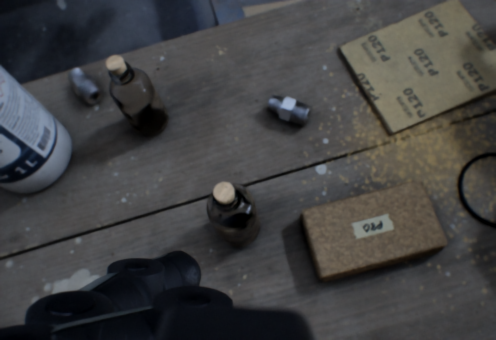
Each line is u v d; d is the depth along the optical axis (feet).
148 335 0.262
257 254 1.281
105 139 1.478
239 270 1.270
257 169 1.378
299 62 1.502
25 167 1.284
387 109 1.382
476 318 1.156
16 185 1.349
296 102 1.371
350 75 1.462
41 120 1.280
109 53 5.000
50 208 1.409
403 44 1.461
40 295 1.309
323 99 1.441
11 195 1.442
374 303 1.197
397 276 1.215
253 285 1.250
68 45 5.108
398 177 1.316
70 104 1.545
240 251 1.289
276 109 1.387
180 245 1.316
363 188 1.316
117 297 0.387
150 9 5.165
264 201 1.336
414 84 1.403
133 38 5.039
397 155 1.337
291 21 1.567
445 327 1.156
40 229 1.387
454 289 1.187
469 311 1.164
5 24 5.333
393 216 1.188
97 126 1.500
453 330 1.152
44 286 1.317
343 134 1.388
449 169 1.308
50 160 1.353
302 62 1.501
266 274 1.257
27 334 0.243
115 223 1.374
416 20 1.489
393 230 1.175
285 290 1.235
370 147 1.371
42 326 0.256
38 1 5.408
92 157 1.459
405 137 1.355
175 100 1.503
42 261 1.346
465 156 1.316
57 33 5.191
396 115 1.372
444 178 1.295
